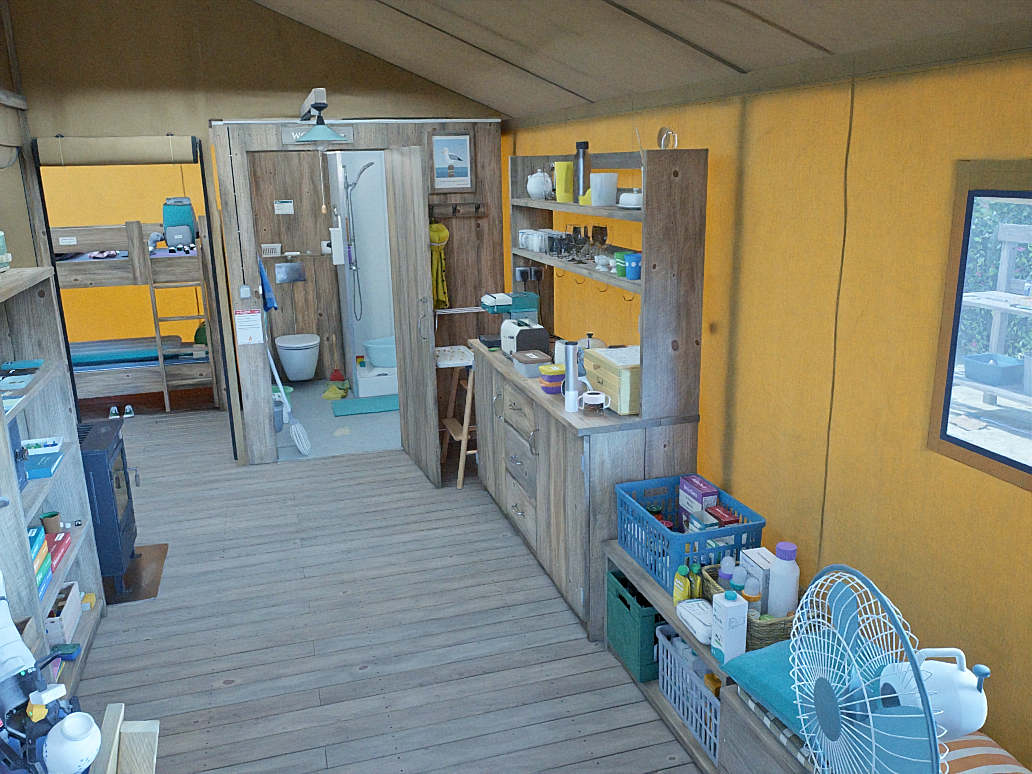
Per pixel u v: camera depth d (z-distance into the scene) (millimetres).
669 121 3342
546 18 2975
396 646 3322
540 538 3756
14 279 2865
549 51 3371
